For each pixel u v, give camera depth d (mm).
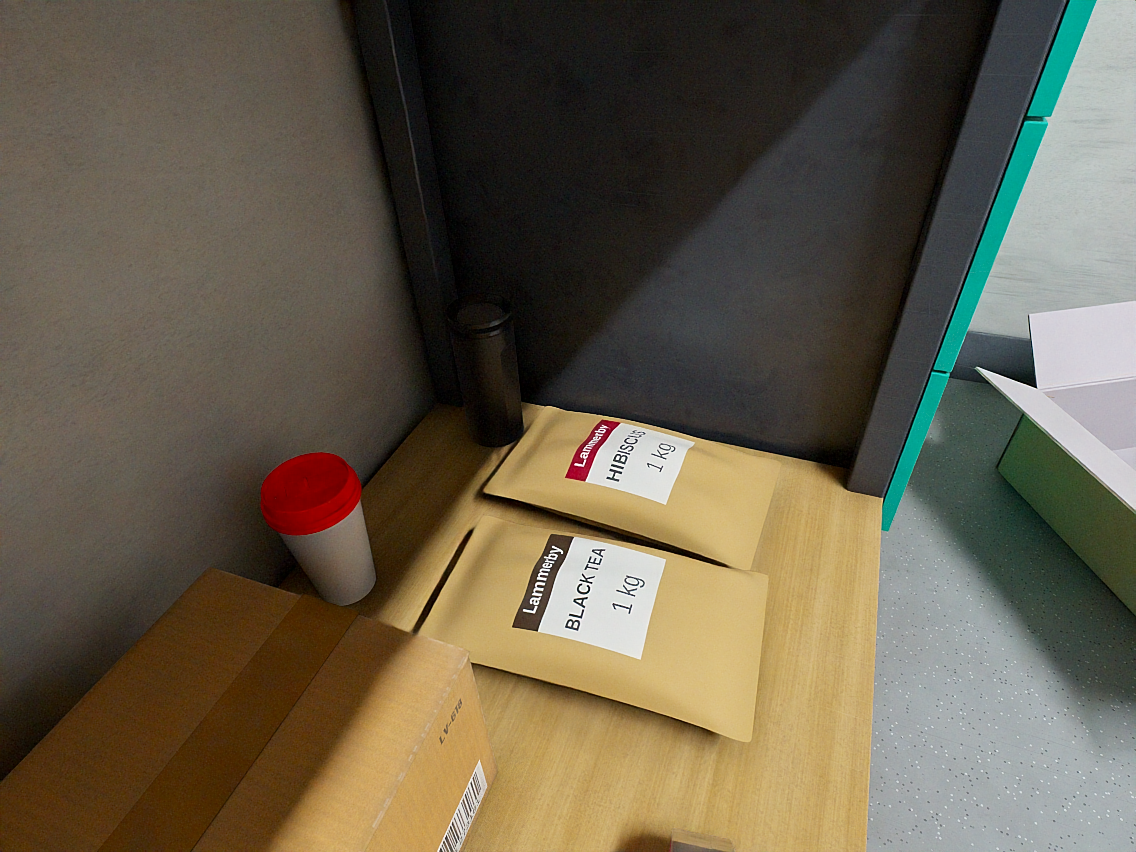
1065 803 681
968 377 1226
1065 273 1070
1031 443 971
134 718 411
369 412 843
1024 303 1120
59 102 445
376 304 811
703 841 455
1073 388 960
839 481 788
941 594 881
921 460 1076
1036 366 952
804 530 733
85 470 513
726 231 691
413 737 394
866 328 699
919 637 834
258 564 711
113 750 396
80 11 446
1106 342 960
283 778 379
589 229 748
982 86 499
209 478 627
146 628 595
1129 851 646
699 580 614
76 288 480
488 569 636
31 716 513
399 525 769
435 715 404
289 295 675
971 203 549
